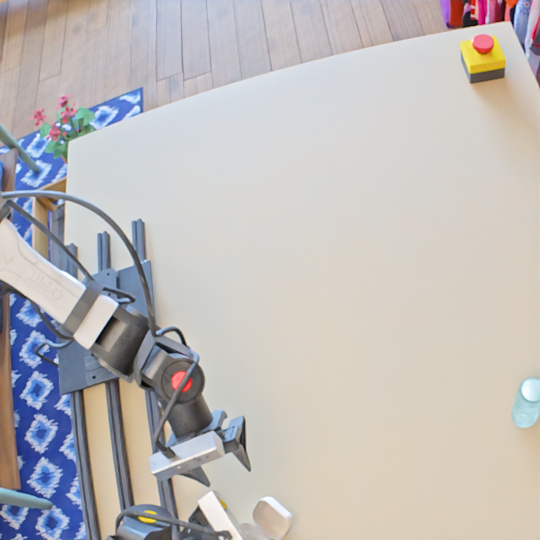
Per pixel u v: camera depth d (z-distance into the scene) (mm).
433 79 1165
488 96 1152
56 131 1776
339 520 964
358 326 1040
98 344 729
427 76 1167
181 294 1061
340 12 2254
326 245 1078
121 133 1155
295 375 1022
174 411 791
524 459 984
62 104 1809
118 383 1017
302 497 973
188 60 2215
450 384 1015
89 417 1009
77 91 2206
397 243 1076
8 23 2353
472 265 1064
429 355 1027
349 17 2245
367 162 1118
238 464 987
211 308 1053
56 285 672
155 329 707
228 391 1017
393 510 967
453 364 1023
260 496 974
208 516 756
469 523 961
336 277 1063
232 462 988
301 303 1052
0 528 1769
